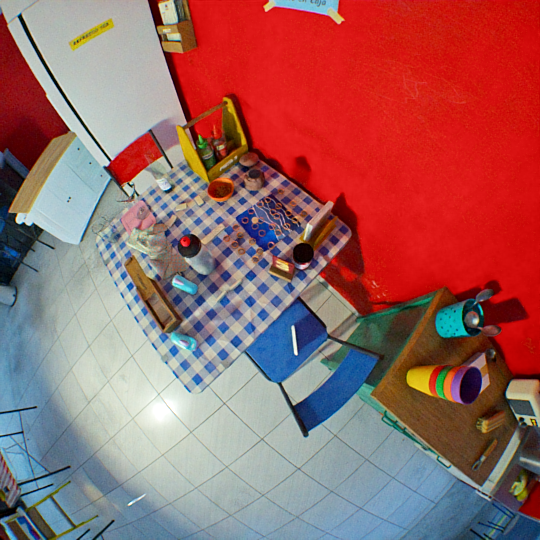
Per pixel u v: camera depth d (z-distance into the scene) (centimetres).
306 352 89.5
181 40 48.9
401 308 81.8
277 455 107.5
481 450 35.9
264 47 42.1
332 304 141.2
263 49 42.9
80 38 29.8
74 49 31.7
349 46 29.4
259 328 65.2
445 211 42.1
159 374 124.3
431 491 84.9
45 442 87.2
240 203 80.2
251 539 78.2
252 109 68.3
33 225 136.4
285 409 118.8
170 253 73.1
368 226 70.5
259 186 81.1
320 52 34.7
